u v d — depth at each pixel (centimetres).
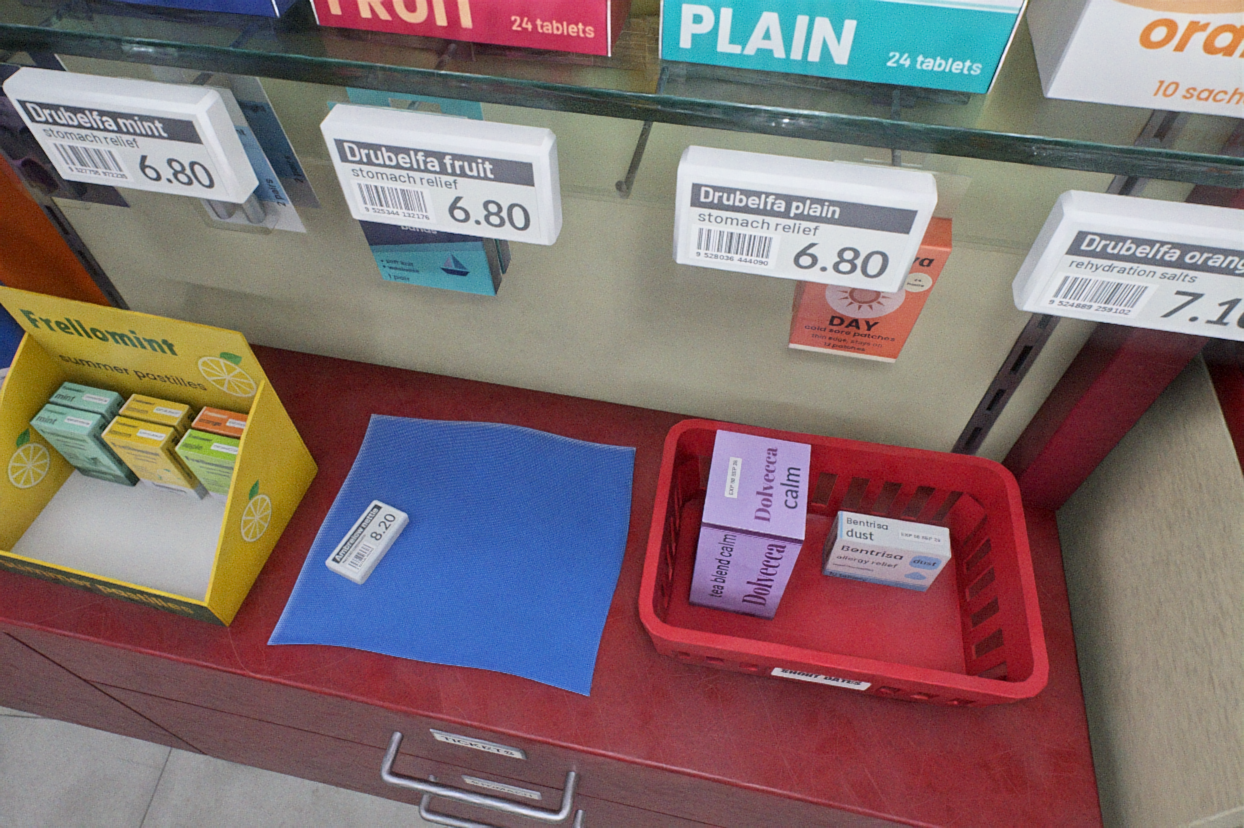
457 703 56.0
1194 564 49.1
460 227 23.4
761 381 65.9
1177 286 19.8
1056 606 60.2
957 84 20.2
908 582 59.9
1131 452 58.7
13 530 63.3
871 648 58.0
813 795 52.2
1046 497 64.1
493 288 49.5
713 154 20.5
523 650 58.2
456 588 61.3
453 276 49.2
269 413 59.5
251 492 59.2
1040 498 64.4
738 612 59.2
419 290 65.9
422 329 70.0
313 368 75.5
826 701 55.9
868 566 59.1
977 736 54.4
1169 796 47.9
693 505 65.5
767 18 20.0
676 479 60.1
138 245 69.0
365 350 74.3
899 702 55.9
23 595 61.2
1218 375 49.8
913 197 19.5
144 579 61.7
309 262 66.1
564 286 61.9
